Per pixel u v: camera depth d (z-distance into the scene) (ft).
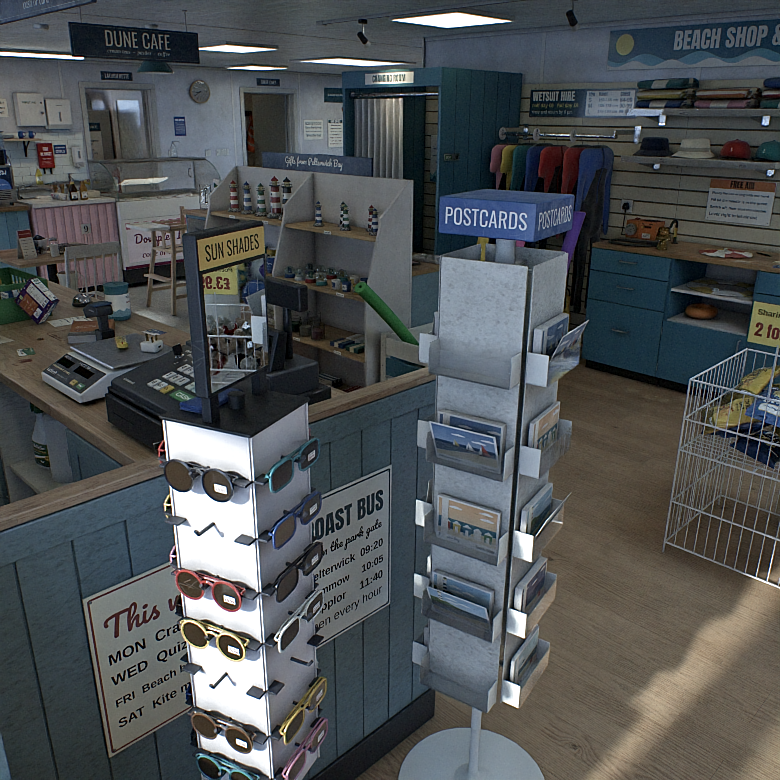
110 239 24.218
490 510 5.055
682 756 6.792
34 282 9.214
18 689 4.032
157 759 4.889
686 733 7.050
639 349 16.177
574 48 17.595
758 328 8.453
